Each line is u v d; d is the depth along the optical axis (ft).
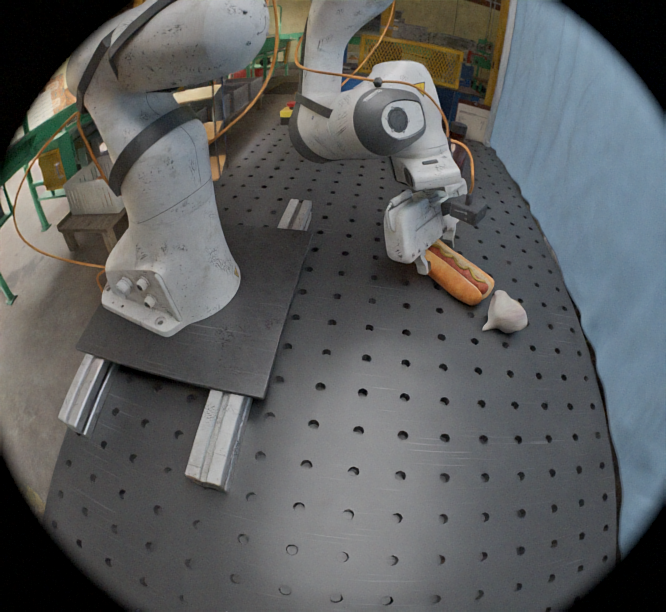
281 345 1.486
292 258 1.636
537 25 1.853
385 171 2.684
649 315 1.087
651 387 0.989
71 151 4.962
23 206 7.502
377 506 1.052
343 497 1.070
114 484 0.954
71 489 0.872
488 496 1.072
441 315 1.668
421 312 1.672
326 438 1.221
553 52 1.768
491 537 0.954
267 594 0.789
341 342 1.521
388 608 0.777
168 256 1.123
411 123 1.174
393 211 1.441
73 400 1.034
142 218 0.999
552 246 2.180
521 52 2.345
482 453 1.197
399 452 1.198
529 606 0.710
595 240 1.583
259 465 1.123
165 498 0.972
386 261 1.905
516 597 0.754
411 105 1.144
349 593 0.819
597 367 1.478
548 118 2.087
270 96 14.011
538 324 1.676
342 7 0.974
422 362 1.478
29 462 2.739
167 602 0.677
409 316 1.649
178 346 1.252
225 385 1.165
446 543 0.951
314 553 0.918
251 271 1.559
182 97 4.996
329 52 1.238
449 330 1.608
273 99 13.543
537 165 2.405
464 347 1.545
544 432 1.251
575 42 1.387
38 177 9.186
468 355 1.516
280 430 1.226
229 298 1.421
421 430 1.263
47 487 2.619
